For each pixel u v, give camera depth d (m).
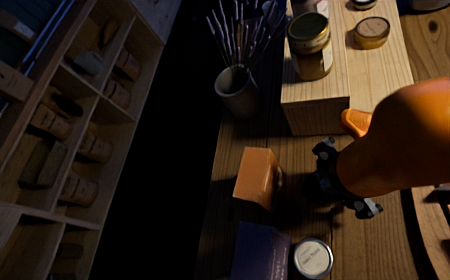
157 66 2.261
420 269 0.380
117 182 1.799
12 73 1.205
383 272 0.394
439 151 0.131
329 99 0.430
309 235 0.469
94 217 1.727
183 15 2.670
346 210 0.461
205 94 1.974
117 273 1.579
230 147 0.636
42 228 1.507
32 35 1.615
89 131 1.819
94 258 1.648
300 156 0.546
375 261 0.405
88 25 2.130
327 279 0.424
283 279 0.415
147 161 1.914
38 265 1.376
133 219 1.720
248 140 0.622
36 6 1.732
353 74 0.503
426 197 0.397
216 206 0.579
